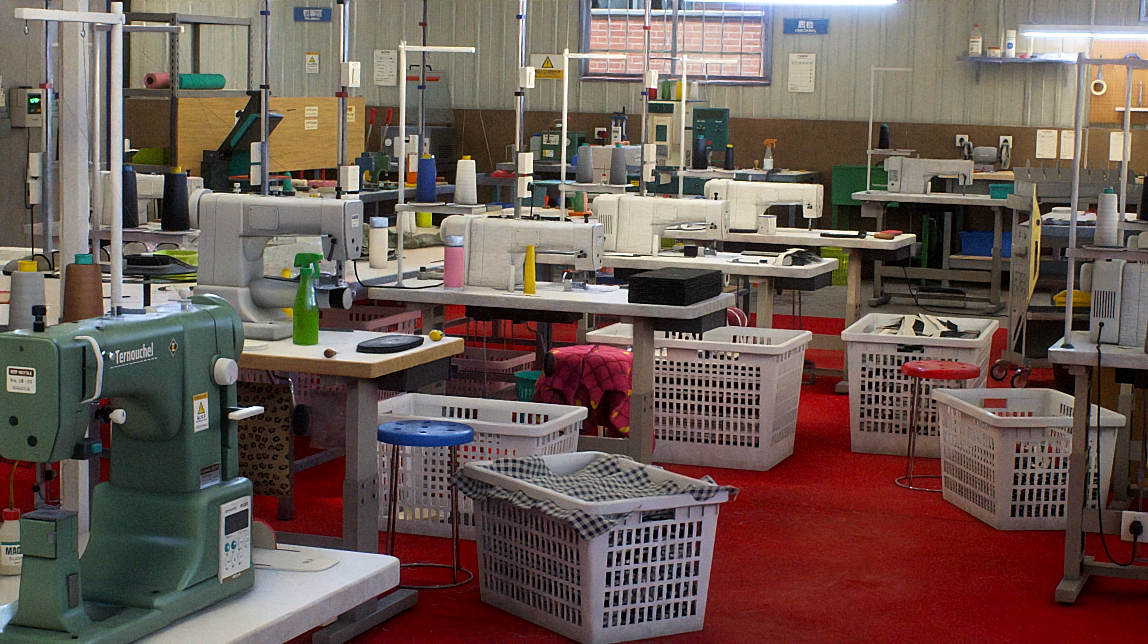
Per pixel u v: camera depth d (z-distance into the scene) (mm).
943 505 7889
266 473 6266
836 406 10203
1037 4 16370
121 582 3042
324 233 5902
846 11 16870
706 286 7486
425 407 7575
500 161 17825
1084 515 6509
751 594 6466
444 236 7594
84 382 2822
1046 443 7444
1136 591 6624
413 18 18116
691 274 7444
